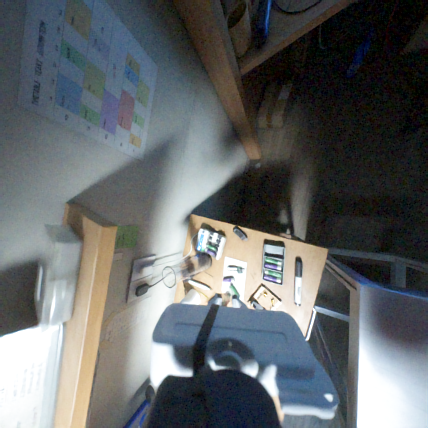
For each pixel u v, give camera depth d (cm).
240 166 107.8
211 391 8.2
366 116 83.2
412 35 68.9
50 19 21.0
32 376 20.0
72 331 18.8
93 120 27.7
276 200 109.1
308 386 11.0
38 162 22.9
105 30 26.3
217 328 15.5
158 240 49.6
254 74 89.5
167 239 53.6
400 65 76.7
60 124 24.1
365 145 82.7
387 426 25.5
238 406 7.5
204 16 37.4
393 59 78.3
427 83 71.1
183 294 59.9
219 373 9.2
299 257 37.0
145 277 47.1
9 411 19.0
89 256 16.8
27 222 23.2
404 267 63.6
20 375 19.2
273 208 110.0
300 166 101.2
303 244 36.6
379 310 27.0
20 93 20.1
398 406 25.0
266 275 40.1
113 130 30.9
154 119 38.8
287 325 15.9
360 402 27.6
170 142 45.2
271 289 40.4
